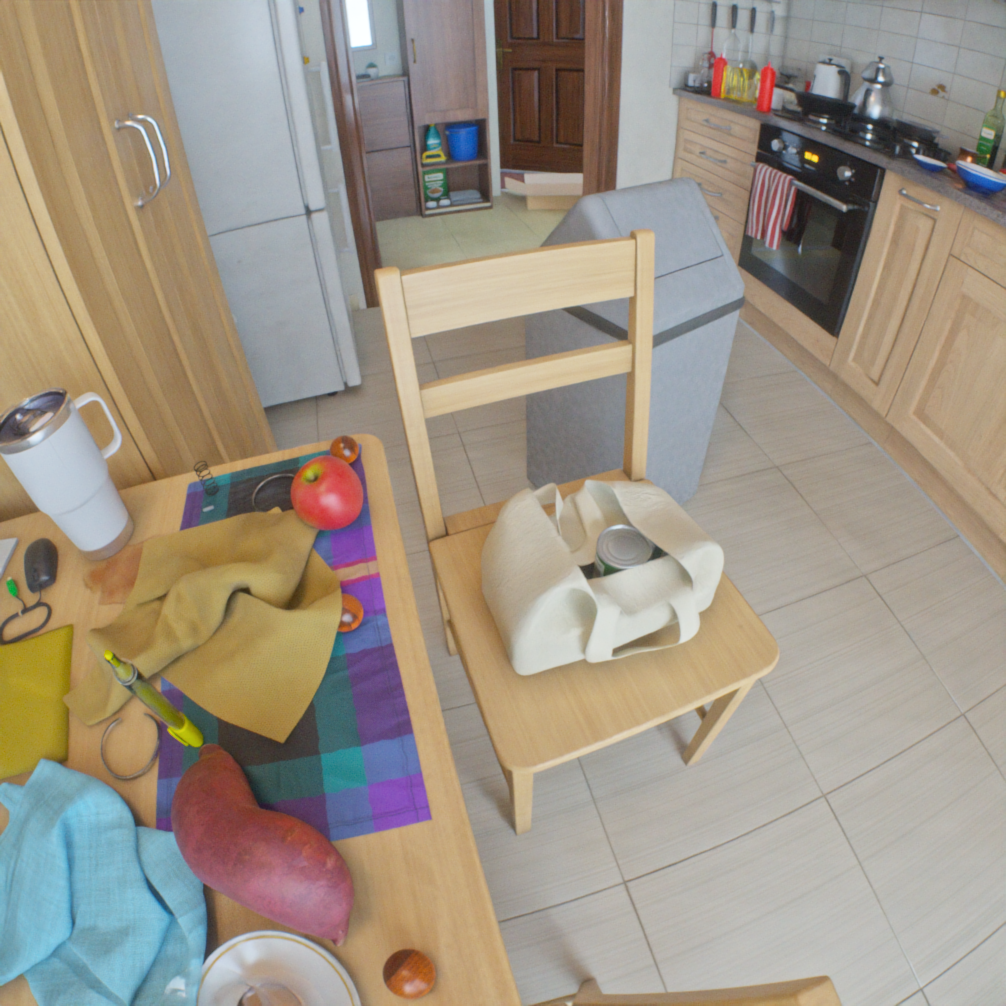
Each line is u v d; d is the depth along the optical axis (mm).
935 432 1432
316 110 1881
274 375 1877
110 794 340
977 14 1153
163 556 531
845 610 1315
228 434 1083
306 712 421
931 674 1162
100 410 628
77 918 286
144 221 742
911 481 1624
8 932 269
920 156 1280
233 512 578
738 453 1745
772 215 1752
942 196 1170
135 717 412
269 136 1355
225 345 1172
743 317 2336
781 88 1686
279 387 1914
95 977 255
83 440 468
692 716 1157
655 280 1034
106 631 452
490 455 1771
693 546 692
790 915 842
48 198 456
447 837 354
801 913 841
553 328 1242
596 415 1264
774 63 2042
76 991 243
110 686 418
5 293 489
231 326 1247
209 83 1201
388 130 3034
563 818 1021
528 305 776
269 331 1764
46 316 526
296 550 511
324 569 515
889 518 1524
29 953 256
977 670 1149
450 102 2943
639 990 781
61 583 513
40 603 489
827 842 931
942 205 1181
